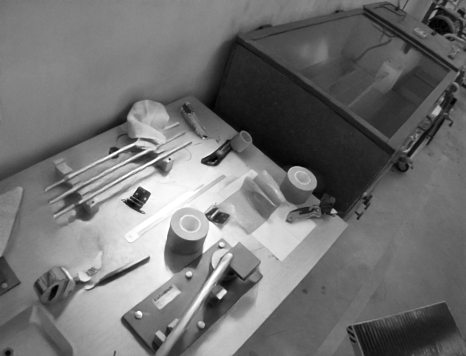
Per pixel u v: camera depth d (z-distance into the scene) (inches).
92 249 29.30
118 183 34.54
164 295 28.20
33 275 26.16
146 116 37.69
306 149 45.70
